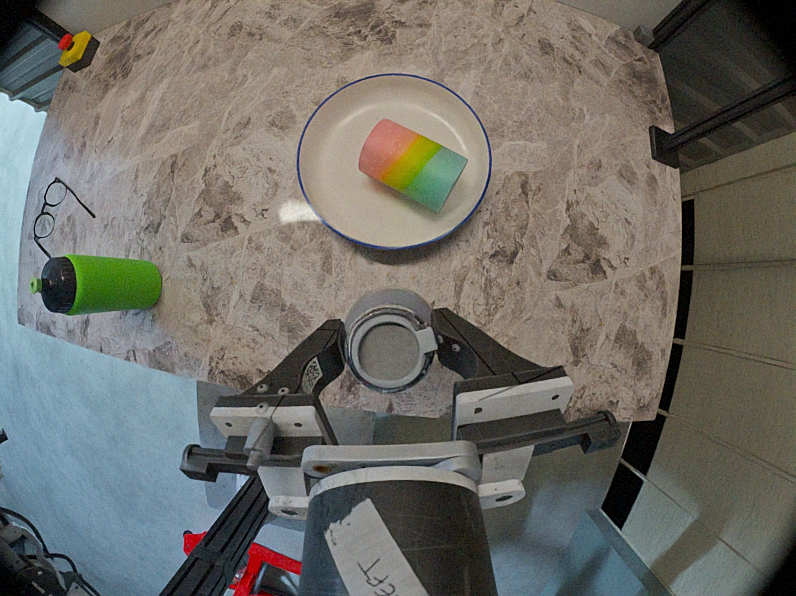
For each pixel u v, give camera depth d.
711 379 0.728
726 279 0.705
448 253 0.366
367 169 0.303
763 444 0.458
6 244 1.128
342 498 0.070
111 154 0.364
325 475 0.087
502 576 1.188
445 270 0.368
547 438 0.097
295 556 1.197
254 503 0.504
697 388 0.786
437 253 0.367
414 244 0.337
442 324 0.151
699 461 0.690
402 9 0.341
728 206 0.681
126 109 0.358
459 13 0.340
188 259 0.373
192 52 0.350
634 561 0.764
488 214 0.362
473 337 0.138
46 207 0.372
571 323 0.369
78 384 1.167
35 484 1.262
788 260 0.447
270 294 0.374
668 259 0.359
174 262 0.374
